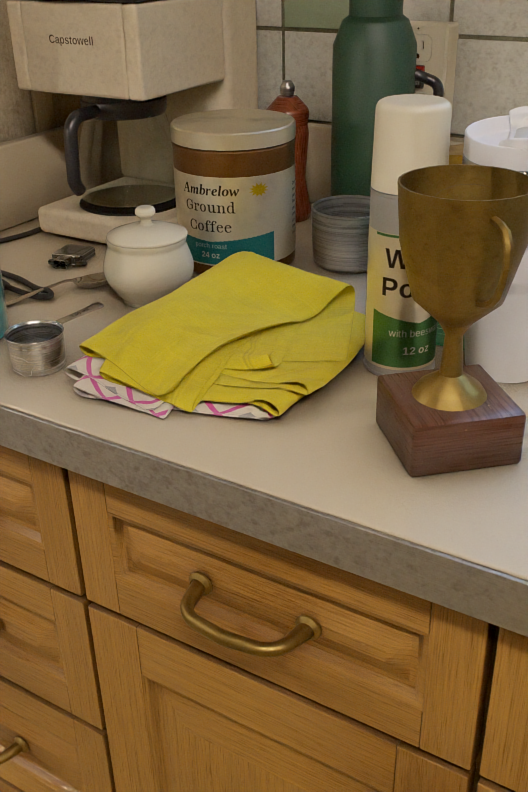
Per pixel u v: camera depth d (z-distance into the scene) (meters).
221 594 0.684
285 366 0.703
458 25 1.004
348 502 0.572
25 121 1.120
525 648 0.547
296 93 1.146
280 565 0.634
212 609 0.705
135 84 0.907
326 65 1.108
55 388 0.721
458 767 0.632
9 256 1.011
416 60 1.008
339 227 0.911
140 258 0.829
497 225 0.506
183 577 0.701
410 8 1.025
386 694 0.632
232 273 0.804
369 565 0.560
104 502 0.713
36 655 0.891
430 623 0.582
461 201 0.510
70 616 0.812
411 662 0.616
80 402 0.699
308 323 0.773
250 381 0.687
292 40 1.118
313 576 0.621
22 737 0.970
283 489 0.587
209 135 0.861
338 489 0.585
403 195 0.539
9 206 1.094
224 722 0.764
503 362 0.700
